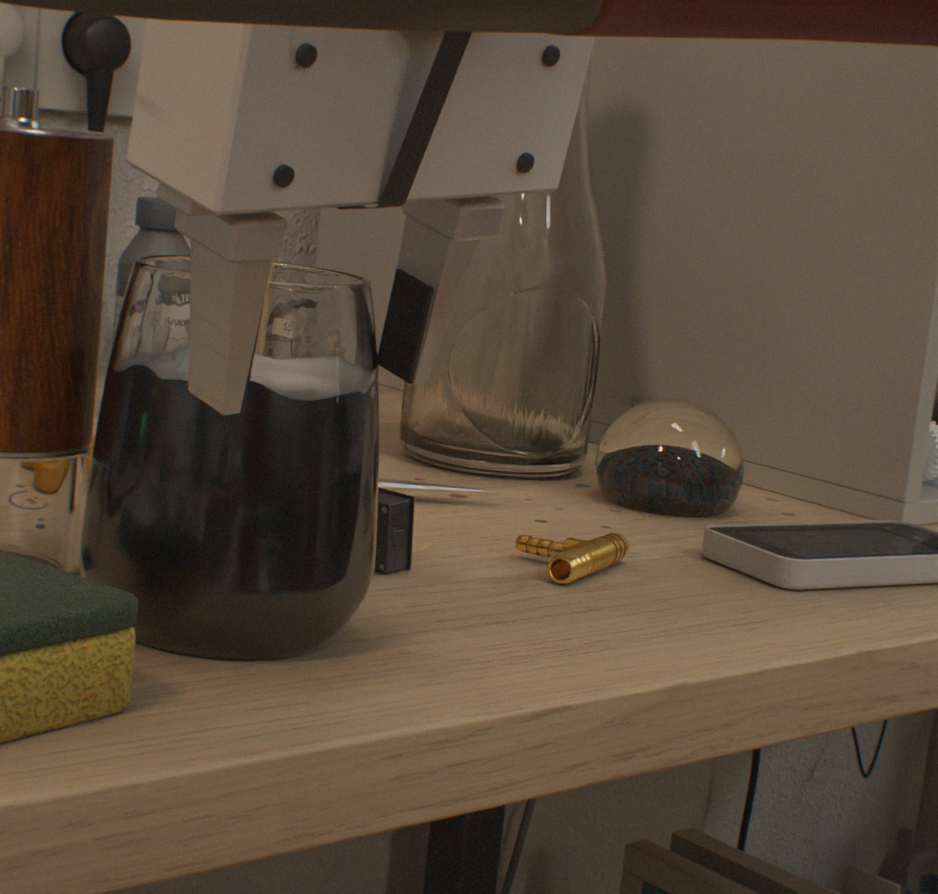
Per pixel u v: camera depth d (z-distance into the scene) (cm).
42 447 58.7
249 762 48.4
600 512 84.7
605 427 102.8
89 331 59.5
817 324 91.8
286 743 49.7
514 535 78.0
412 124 50.3
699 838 138.4
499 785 54.8
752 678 61.9
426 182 52.6
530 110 54.3
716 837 170.7
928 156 86.7
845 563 74.1
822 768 179.7
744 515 87.5
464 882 137.2
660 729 59.2
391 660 58.3
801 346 92.6
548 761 56.0
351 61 48.6
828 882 184.3
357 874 141.7
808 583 73.3
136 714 50.8
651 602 69.1
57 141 57.0
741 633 66.0
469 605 65.9
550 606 67.0
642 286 100.4
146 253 106.3
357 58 48.7
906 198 87.7
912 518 89.1
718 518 86.2
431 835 139.0
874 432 89.5
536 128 54.9
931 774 192.9
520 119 54.2
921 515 89.5
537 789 56.0
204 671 55.2
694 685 59.9
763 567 74.0
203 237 50.4
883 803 188.0
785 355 93.3
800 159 92.2
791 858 179.2
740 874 134.3
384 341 58.5
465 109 52.4
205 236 50.4
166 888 129.9
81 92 112.3
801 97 92.0
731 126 95.4
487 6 11.5
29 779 45.3
